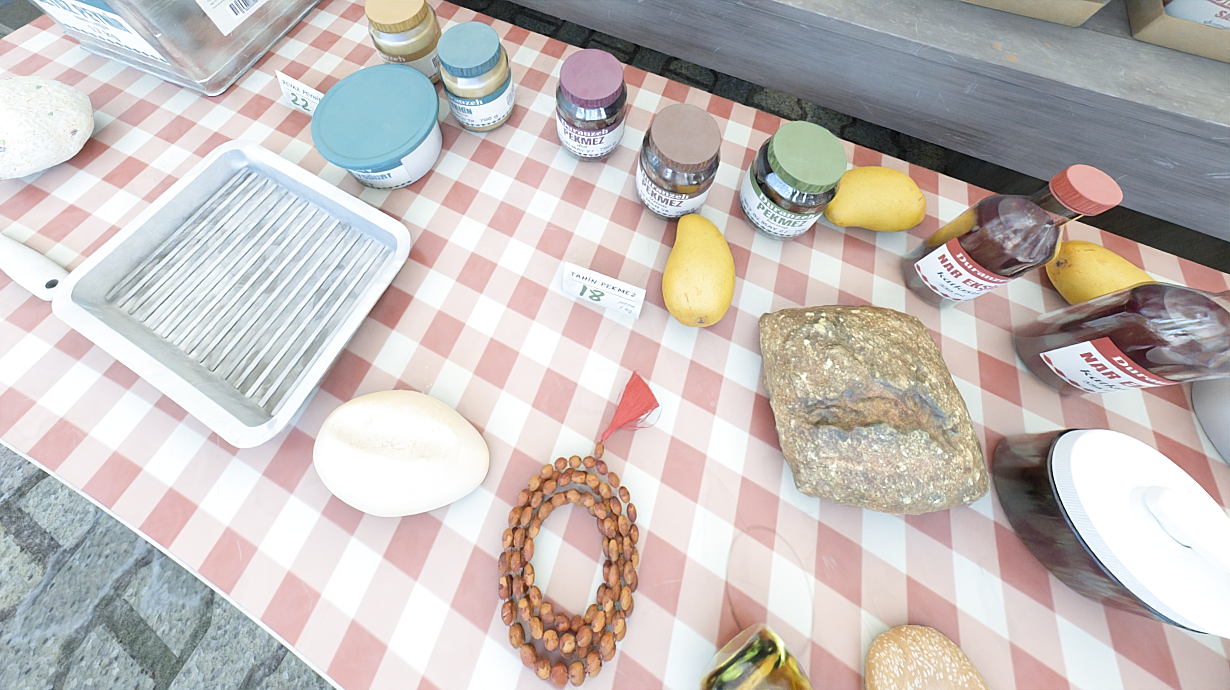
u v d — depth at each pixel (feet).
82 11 2.118
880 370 1.452
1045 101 1.816
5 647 3.074
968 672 1.287
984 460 1.577
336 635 1.354
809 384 1.477
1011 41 1.836
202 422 1.612
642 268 1.892
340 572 1.416
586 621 1.347
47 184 2.094
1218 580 1.236
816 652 1.344
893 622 1.379
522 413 1.617
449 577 1.406
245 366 1.690
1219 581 1.235
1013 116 1.910
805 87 2.231
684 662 1.327
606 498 1.476
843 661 1.338
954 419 1.424
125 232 1.824
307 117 2.290
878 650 1.315
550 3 2.540
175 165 2.142
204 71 2.259
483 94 2.044
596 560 1.425
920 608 1.395
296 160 2.157
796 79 2.219
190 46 2.169
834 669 1.331
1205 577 1.236
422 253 1.920
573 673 1.277
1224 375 1.647
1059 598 1.424
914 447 1.372
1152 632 1.406
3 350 1.746
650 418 1.613
